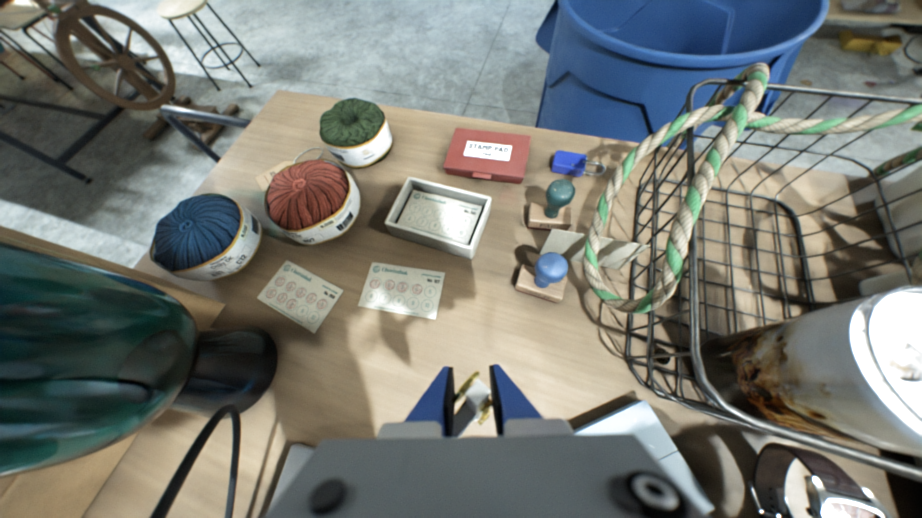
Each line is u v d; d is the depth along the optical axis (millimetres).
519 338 278
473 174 350
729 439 231
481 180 363
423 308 299
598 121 834
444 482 51
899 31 1678
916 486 210
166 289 258
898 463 132
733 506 214
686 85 657
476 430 249
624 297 286
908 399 130
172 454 262
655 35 1015
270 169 402
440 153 388
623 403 248
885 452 220
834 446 136
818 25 606
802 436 139
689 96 239
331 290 316
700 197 186
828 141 1401
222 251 293
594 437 60
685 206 188
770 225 305
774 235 300
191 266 290
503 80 1800
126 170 1752
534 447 58
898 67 1562
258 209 375
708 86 657
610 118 806
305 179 309
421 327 291
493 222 336
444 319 293
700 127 788
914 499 208
